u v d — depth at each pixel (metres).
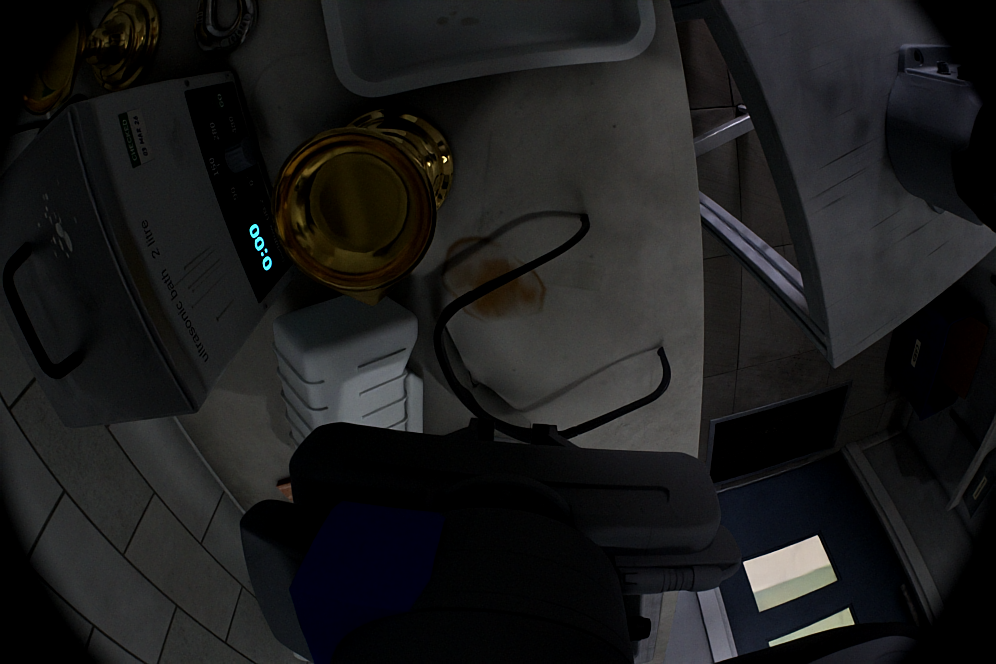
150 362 0.215
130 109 0.188
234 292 0.292
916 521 1.323
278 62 0.311
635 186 0.370
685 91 0.328
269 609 0.135
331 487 0.176
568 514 0.181
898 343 1.467
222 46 0.289
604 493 0.202
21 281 0.185
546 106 0.338
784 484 1.823
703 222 0.807
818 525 1.576
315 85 0.324
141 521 0.389
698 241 0.393
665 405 0.484
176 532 0.440
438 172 0.350
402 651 0.087
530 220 0.385
